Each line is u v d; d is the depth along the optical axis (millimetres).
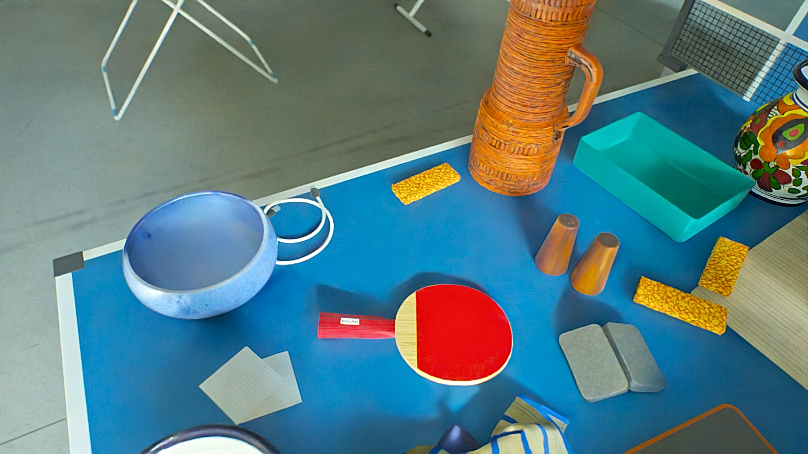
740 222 858
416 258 776
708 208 873
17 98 2313
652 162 953
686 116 1071
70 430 581
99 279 727
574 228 702
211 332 675
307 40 2794
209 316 642
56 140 2119
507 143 806
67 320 679
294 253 774
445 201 865
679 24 1201
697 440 599
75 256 751
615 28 3048
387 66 2638
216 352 655
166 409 602
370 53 2724
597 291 736
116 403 605
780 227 853
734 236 835
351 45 2776
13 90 2355
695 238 828
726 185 881
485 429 601
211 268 735
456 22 3018
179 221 753
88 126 2193
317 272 750
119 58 2586
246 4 3071
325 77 2541
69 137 2136
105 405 603
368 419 603
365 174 904
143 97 2358
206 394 617
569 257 748
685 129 1038
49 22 2818
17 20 2819
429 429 598
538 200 876
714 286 741
